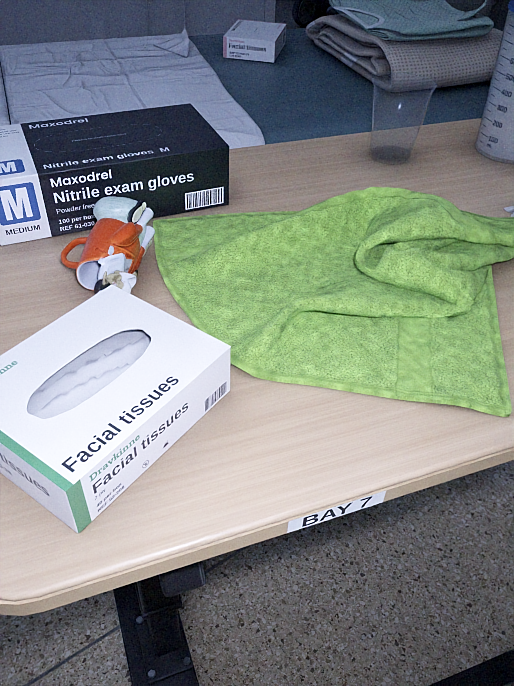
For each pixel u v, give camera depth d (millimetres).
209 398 427
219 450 409
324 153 765
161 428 387
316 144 785
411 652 1118
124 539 357
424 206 554
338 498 385
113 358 425
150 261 573
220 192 643
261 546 1267
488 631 1152
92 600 1169
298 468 400
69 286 539
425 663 1105
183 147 606
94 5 1836
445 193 697
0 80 1189
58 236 599
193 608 1165
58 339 419
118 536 358
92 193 585
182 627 1056
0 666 1075
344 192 690
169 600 891
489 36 1261
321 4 3916
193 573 425
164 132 631
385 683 1077
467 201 684
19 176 547
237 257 560
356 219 611
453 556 1266
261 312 515
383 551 1269
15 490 379
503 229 581
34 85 1171
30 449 348
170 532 361
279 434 421
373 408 442
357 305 494
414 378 461
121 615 1074
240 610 1165
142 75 1236
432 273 506
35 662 1082
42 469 338
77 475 336
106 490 363
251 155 753
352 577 1223
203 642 1118
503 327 518
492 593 1209
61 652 1096
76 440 354
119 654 1097
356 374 463
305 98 1184
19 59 1281
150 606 882
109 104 1113
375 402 447
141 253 555
